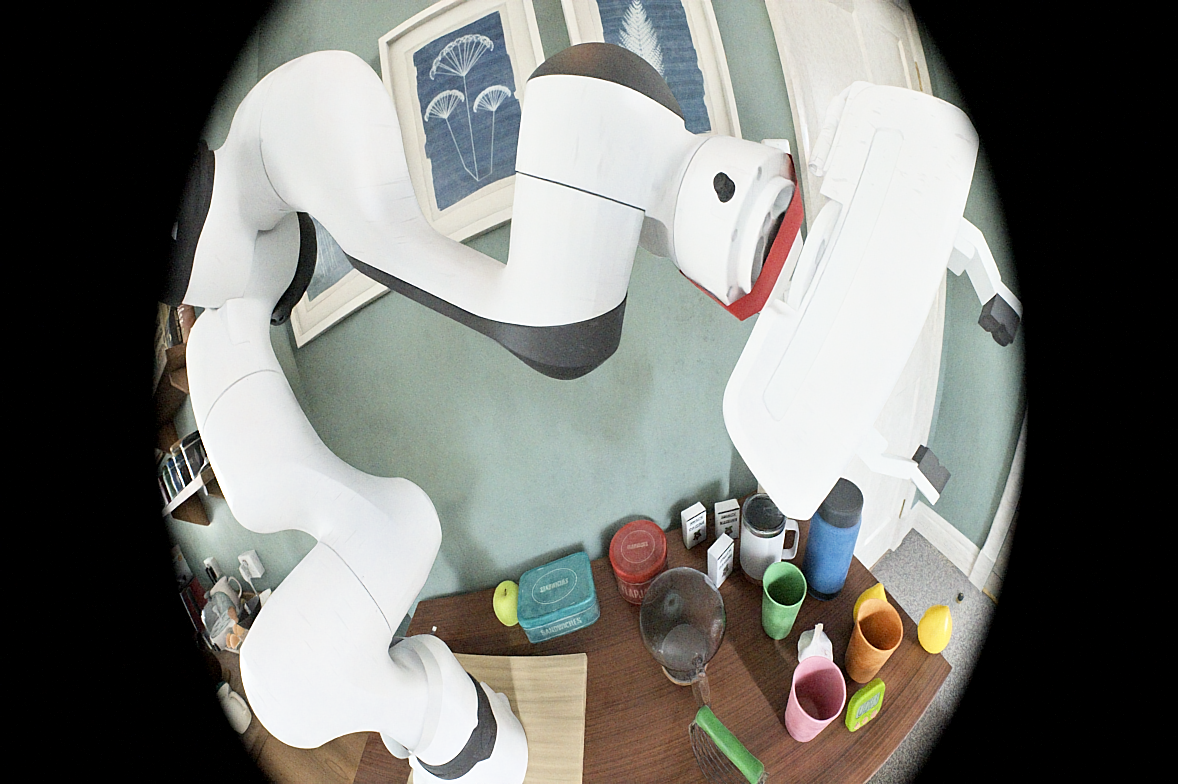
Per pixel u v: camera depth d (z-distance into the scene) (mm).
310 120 98
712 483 636
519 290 167
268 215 138
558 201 135
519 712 357
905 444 768
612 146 122
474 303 179
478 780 226
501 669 426
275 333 394
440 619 559
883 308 84
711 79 401
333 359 464
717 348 550
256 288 156
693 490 633
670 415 576
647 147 133
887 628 220
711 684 334
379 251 157
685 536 565
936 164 54
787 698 269
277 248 167
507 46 359
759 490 523
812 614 344
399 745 191
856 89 85
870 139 79
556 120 117
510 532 609
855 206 92
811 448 112
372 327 462
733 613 413
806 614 350
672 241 171
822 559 340
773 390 131
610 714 344
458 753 214
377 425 512
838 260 102
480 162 410
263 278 160
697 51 386
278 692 83
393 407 507
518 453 561
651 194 157
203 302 103
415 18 304
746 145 123
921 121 55
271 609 110
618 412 562
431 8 304
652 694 353
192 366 100
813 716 229
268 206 129
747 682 314
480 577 637
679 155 148
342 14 274
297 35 253
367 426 510
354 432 509
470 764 219
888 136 72
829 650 264
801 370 119
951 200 51
